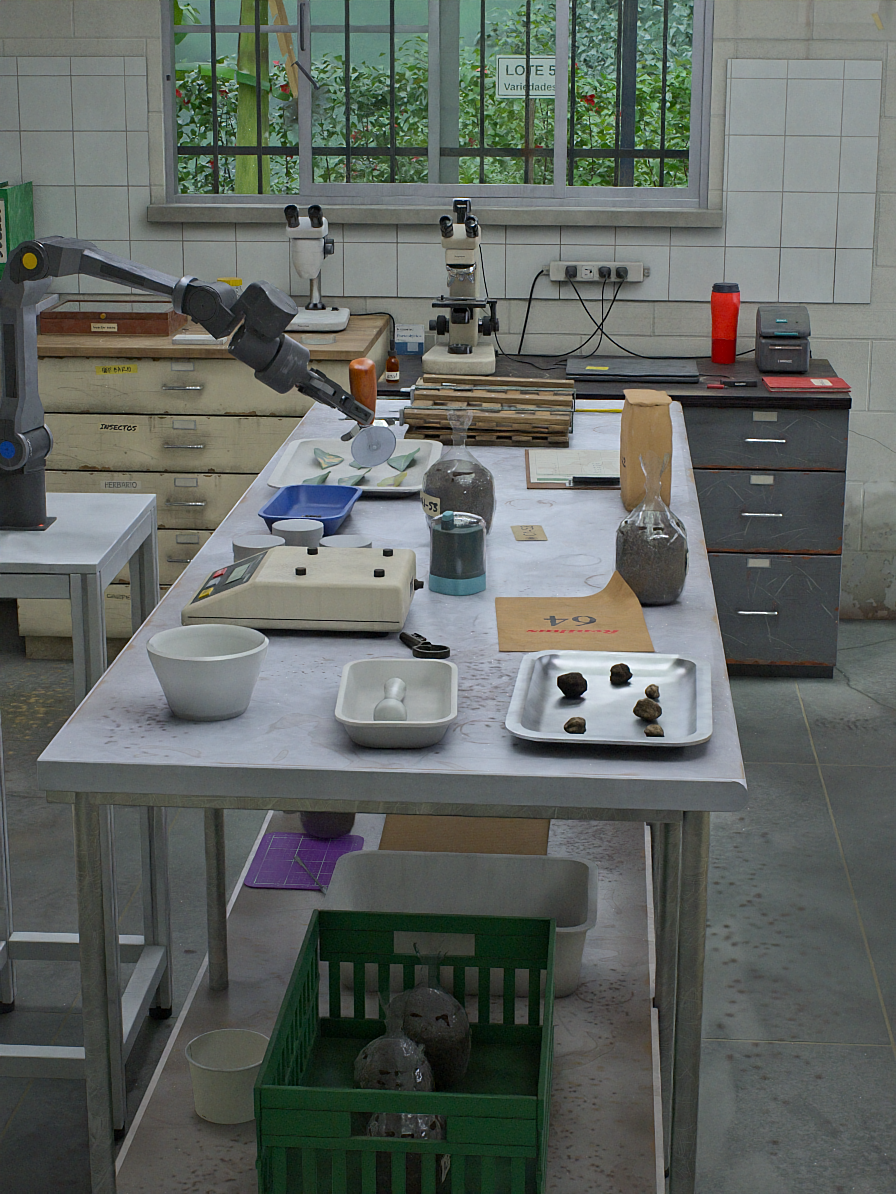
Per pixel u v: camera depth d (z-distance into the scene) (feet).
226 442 17.533
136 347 17.321
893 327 18.924
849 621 19.590
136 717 7.653
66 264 9.859
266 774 7.163
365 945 9.387
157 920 11.607
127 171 19.081
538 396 13.141
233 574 8.913
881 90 18.391
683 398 17.101
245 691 7.626
